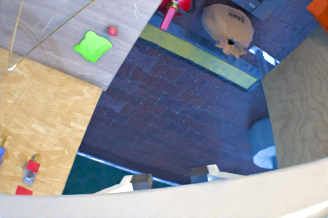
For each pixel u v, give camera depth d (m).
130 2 0.540
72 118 0.655
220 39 1.154
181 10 0.990
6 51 0.673
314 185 0.067
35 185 0.504
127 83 1.940
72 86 0.717
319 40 1.015
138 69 1.819
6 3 0.543
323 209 0.053
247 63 1.646
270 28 1.423
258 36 1.483
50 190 0.515
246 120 2.103
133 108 2.155
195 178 0.125
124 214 0.073
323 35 0.992
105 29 0.603
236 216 0.061
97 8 0.558
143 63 1.772
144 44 1.647
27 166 0.488
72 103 0.683
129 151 2.705
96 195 0.092
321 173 0.073
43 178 0.524
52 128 0.610
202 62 1.649
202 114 2.111
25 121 0.584
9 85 0.617
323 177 0.070
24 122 0.581
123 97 2.065
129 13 0.563
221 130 2.244
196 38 1.545
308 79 1.016
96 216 0.073
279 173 0.084
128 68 1.823
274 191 0.071
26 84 0.646
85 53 0.658
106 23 0.589
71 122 0.647
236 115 2.070
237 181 0.085
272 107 1.182
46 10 0.568
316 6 0.984
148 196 0.085
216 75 1.745
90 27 0.602
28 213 0.076
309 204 0.056
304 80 1.039
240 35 1.222
